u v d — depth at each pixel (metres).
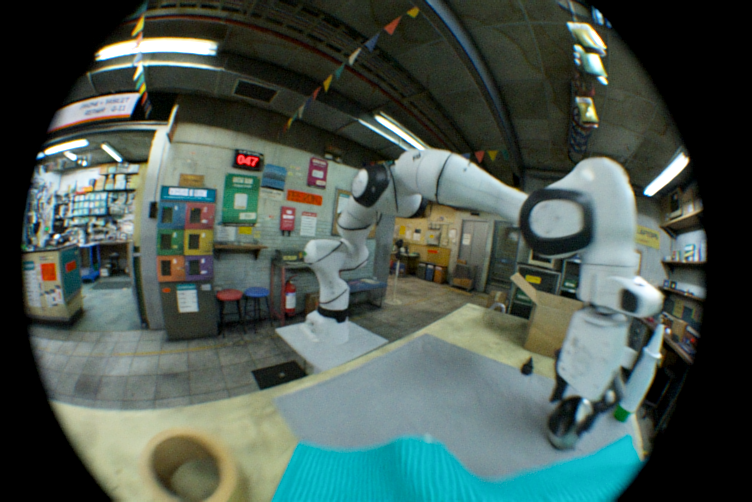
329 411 0.238
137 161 2.405
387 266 4.020
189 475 0.079
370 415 0.239
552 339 0.368
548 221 0.180
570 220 0.154
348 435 0.201
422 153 0.373
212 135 1.552
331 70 1.268
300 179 2.422
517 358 0.387
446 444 0.185
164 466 0.063
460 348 0.446
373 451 0.156
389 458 0.134
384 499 0.105
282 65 1.144
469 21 0.534
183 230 1.395
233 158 1.772
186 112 1.248
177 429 0.101
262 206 2.166
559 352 0.215
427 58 1.005
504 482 0.080
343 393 0.280
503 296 2.482
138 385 0.717
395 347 0.443
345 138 2.731
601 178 0.114
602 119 0.640
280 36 0.731
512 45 0.580
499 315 0.705
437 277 6.075
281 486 0.113
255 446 0.155
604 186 0.112
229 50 0.797
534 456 0.127
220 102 1.472
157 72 0.517
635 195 0.992
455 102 1.492
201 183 1.470
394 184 0.435
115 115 0.575
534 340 0.406
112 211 2.124
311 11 0.524
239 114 1.676
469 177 0.325
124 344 0.977
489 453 0.157
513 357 0.393
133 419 0.093
